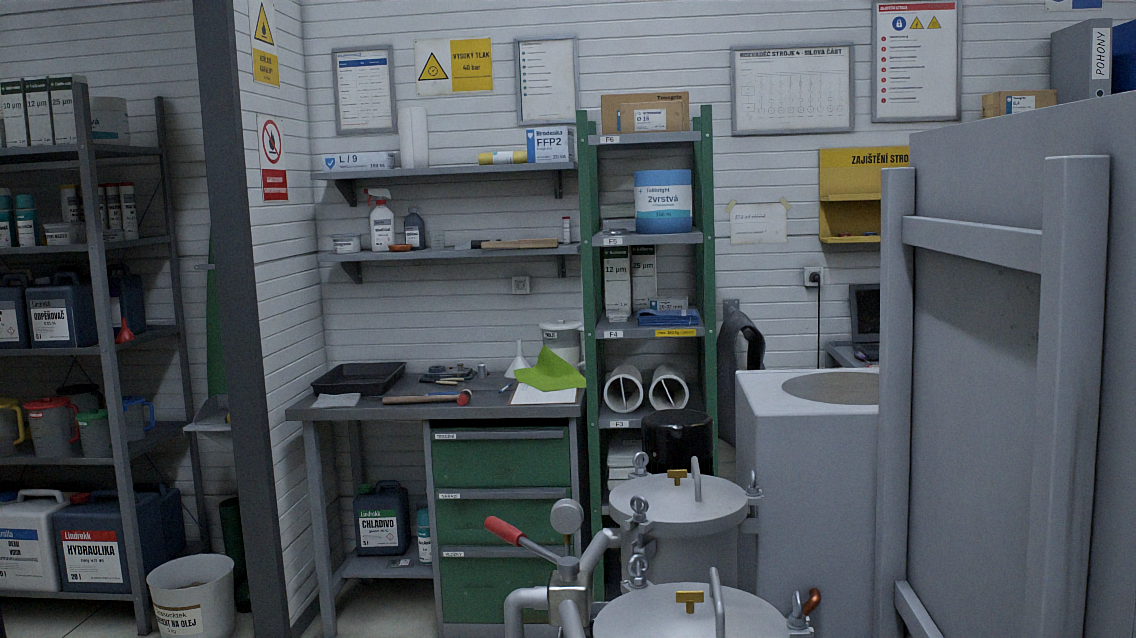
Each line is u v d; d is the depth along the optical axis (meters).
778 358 3.241
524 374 3.181
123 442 2.954
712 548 1.303
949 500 1.116
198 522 3.503
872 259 3.161
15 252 2.869
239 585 3.354
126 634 3.054
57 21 3.263
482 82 3.173
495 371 3.333
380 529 3.193
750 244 3.187
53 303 2.916
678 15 3.087
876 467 1.406
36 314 2.928
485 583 2.918
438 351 3.339
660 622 0.944
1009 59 3.019
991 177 0.951
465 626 2.948
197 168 3.306
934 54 3.033
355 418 2.825
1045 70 3.015
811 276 3.125
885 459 1.284
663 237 2.699
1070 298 0.710
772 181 3.148
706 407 2.770
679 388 3.121
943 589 1.143
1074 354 0.716
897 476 1.286
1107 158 0.691
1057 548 0.742
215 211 2.687
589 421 2.805
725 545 1.319
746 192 3.161
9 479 3.572
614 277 2.999
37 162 3.322
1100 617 0.726
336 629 3.022
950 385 1.105
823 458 1.410
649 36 3.108
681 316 2.781
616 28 3.110
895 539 1.300
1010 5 2.994
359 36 3.187
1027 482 0.875
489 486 2.866
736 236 3.185
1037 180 0.835
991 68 3.029
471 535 2.896
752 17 3.068
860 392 1.520
